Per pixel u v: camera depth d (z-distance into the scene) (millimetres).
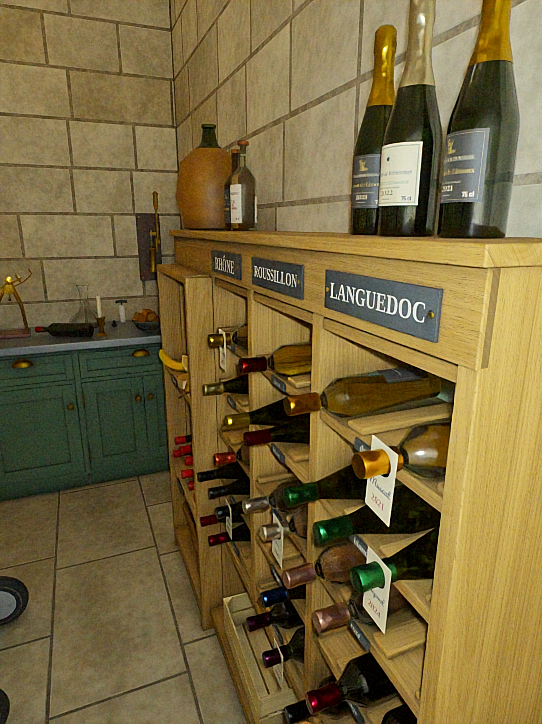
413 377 801
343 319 714
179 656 1630
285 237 840
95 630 1734
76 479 2671
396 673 703
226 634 1599
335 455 877
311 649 985
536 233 695
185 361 1738
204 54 2138
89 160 2687
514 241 498
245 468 1307
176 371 1792
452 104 818
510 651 639
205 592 1690
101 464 2641
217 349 1470
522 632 638
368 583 598
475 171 581
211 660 1615
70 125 2609
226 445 1474
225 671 1575
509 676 654
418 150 661
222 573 1697
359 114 1076
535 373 515
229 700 1479
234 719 1422
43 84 2516
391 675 708
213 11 1958
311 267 794
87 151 2672
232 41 1788
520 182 712
